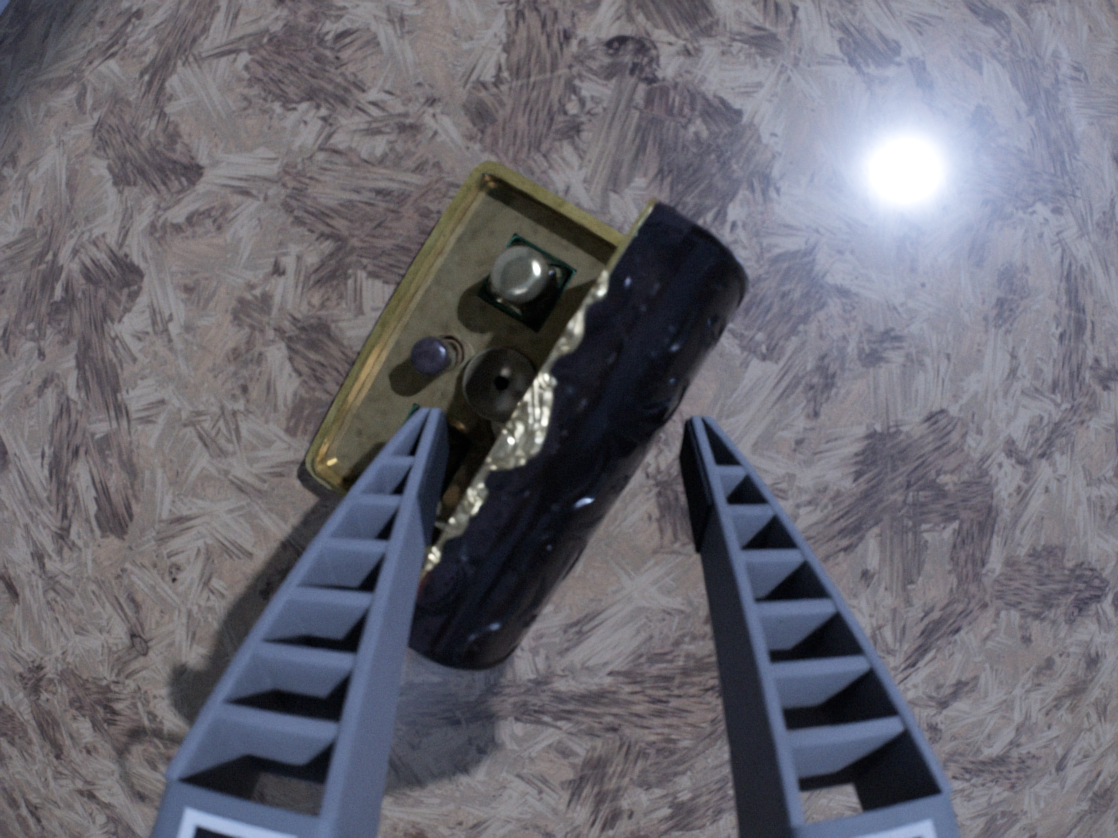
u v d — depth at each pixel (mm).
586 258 163
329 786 62
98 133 185
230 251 189
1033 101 173
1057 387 186
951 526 193
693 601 198
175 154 186
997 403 188
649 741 205
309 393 194
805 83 178
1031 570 194
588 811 209
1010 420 188
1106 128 171
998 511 192
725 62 178
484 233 163
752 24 176
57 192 188
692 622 199
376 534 110
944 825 55
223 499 199
